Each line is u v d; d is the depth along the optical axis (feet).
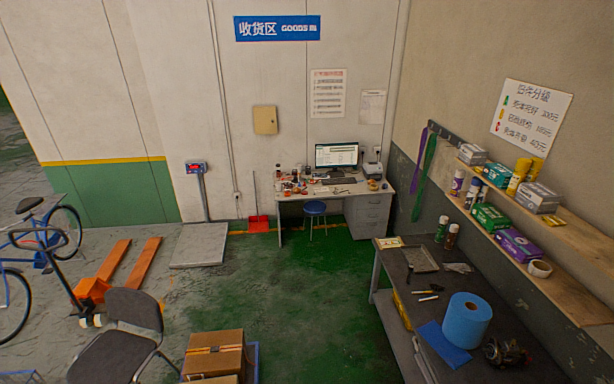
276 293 10.564
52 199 11.354
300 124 12.254
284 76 11.256
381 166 12.436
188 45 10.394
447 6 8.367
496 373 5.490
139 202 13.220
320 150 12.291
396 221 13.022
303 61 11.066
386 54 11.257
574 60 4.985
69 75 10.453
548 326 5.788
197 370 6.894
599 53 4.598
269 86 11.378
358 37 10.860
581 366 5.181
